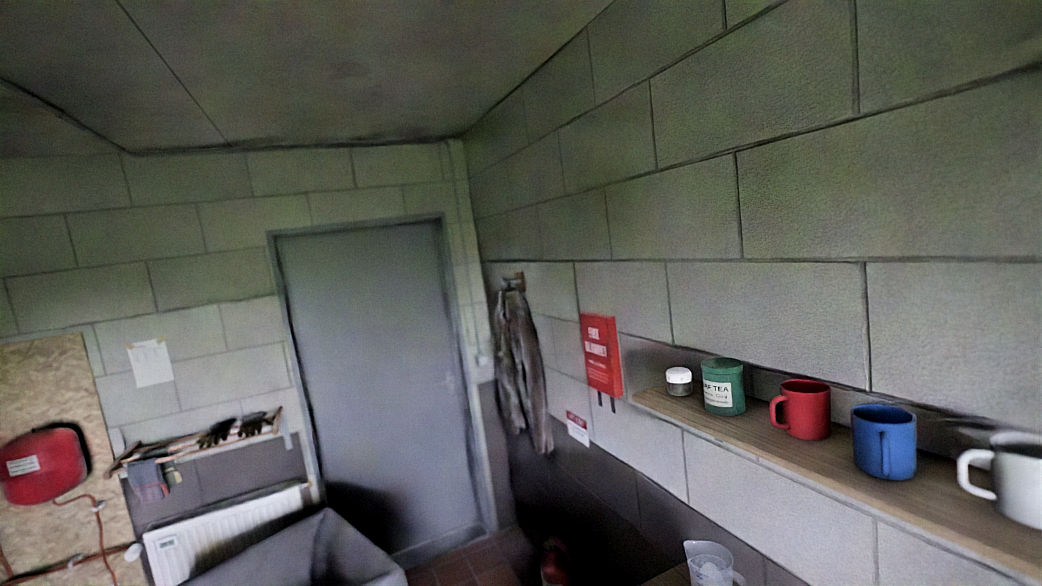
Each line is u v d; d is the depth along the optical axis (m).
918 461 0.737
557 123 1.658
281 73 1.445
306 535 1.988
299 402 2.407
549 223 1.848
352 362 2.639
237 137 2.057
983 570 0.722
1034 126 0.590
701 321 1.180
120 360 2.088
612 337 1.526
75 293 2.011
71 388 2.012
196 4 1.020
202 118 1.751
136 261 2.089
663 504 1.469
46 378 1.977
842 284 0.843
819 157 0.841
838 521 0.931
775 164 0.921
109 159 2.028
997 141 0.623
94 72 1.268
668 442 1.391
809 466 0.765
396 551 2.811
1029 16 0.577
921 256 0.725
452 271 2.676
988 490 0.648
